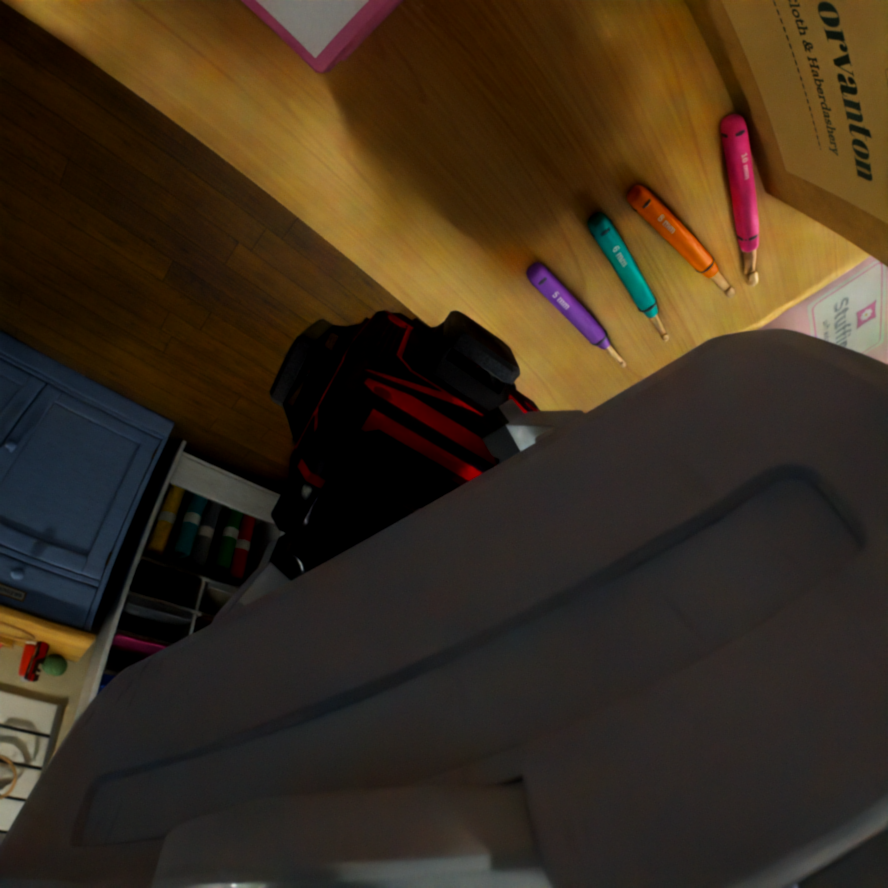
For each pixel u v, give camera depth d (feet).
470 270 0.956
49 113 2.100
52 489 3.224
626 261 0.904
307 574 0.288
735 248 0.927
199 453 5.083
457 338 0.489
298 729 0.182
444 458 0.392
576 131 0.727
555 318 1.075
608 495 0.189
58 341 3.572
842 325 1.740
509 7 0.557
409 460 0.376
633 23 0.570
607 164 0.778
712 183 0.802
